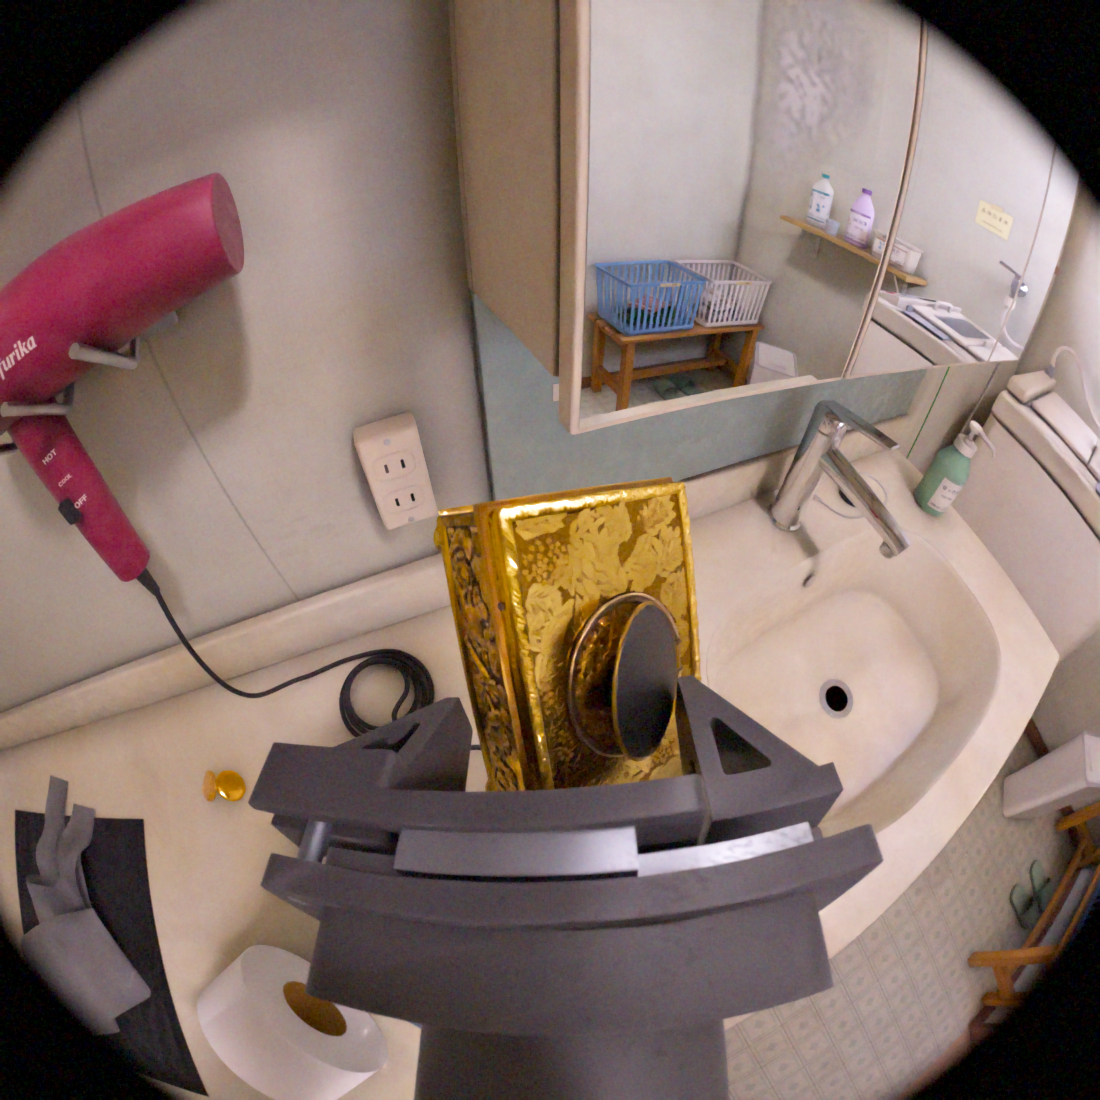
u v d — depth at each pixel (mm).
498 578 102
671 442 444
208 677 411
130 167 106
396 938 52
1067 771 581
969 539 544
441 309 271
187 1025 171
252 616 402
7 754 303
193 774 358
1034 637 420
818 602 621
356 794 73
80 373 127
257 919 276
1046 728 859
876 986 592
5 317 75
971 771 329
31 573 228
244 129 129
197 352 213
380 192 195
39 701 306
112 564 208
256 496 312
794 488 507
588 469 428
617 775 120
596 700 137
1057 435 499
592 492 118
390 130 167
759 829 86
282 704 418
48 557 233
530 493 421
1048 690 865
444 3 108
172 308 139
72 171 81
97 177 96
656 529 123
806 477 485
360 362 275
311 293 225
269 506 325
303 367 259
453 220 226
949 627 514
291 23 87
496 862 62
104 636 321
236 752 381
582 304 150
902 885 273
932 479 545
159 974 201
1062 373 628
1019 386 536
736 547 538
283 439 290
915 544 552
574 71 82
